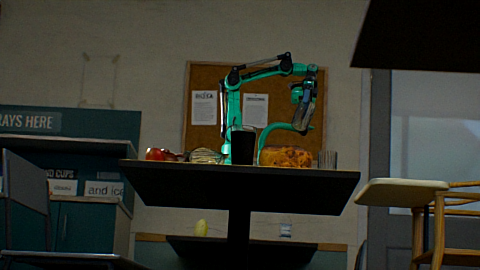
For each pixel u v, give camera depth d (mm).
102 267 3054
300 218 5468
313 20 5754
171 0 5808
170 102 5653
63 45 5756
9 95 5688
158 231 5470
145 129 5617
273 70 3469
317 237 5439
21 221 4932
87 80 5699
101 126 5602
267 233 5452
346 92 5641
